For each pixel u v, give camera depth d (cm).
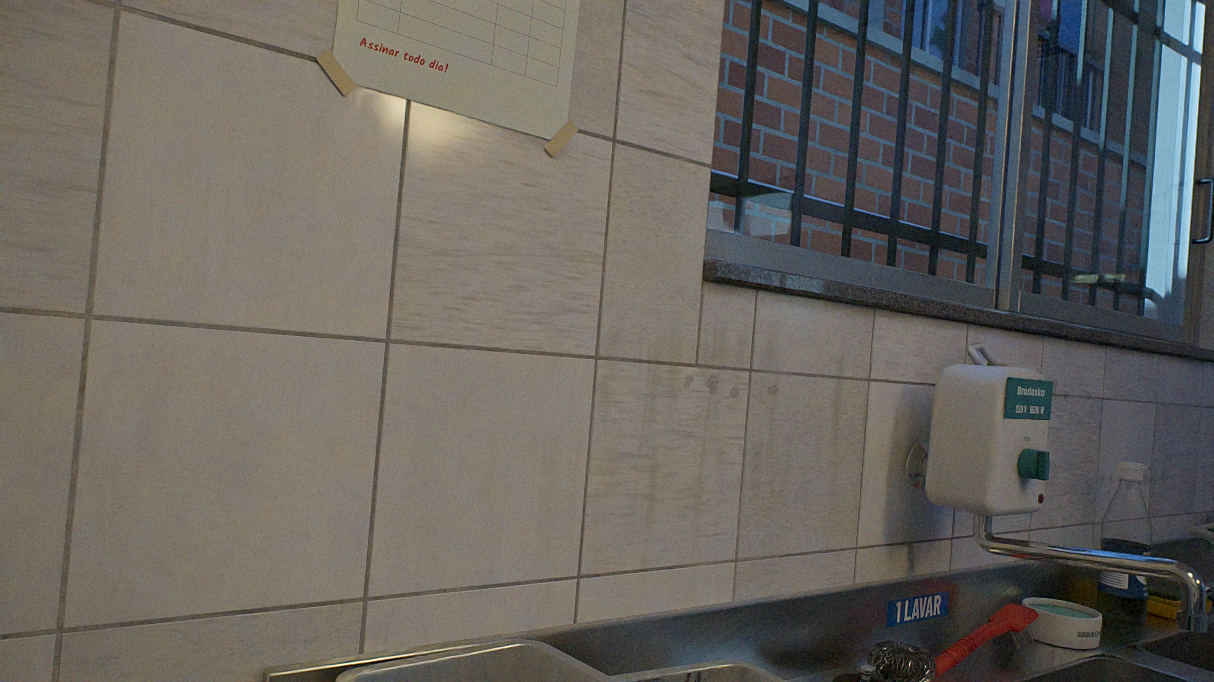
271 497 62.0
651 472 83.0
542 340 75.2
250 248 60.6
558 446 76.5
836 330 98.5
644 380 82.1
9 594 53.0
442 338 69.6
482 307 71.6
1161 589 136.4
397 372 67.3
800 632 94.0
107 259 55.5
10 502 52.8
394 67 66.2
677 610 84.3
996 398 95.2
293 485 62.9
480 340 71.6
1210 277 171.6
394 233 66.9
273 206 61.5
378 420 66.7
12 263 52.5
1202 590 82.3
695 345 85.8
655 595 83.7
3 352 52.4
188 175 58.1
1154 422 149.9
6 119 52.1
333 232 64.1
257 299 61.0
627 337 80.7
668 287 83.5
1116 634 121.3
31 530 53.5
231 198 59.8
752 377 90.7
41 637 54.0
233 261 60.0
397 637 68.1
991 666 102.9
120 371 56.1
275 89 61.3
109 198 55.4
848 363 100.0
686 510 85.8
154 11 56.6
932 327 109.6
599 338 78.9
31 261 53.1
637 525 82.1
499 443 72.9
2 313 52.3
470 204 70.6
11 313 52.6
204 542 59.5
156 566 57.7
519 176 73.3
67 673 54.9
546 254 75.1
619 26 79.0
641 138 80.9
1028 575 122.6
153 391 57.3
